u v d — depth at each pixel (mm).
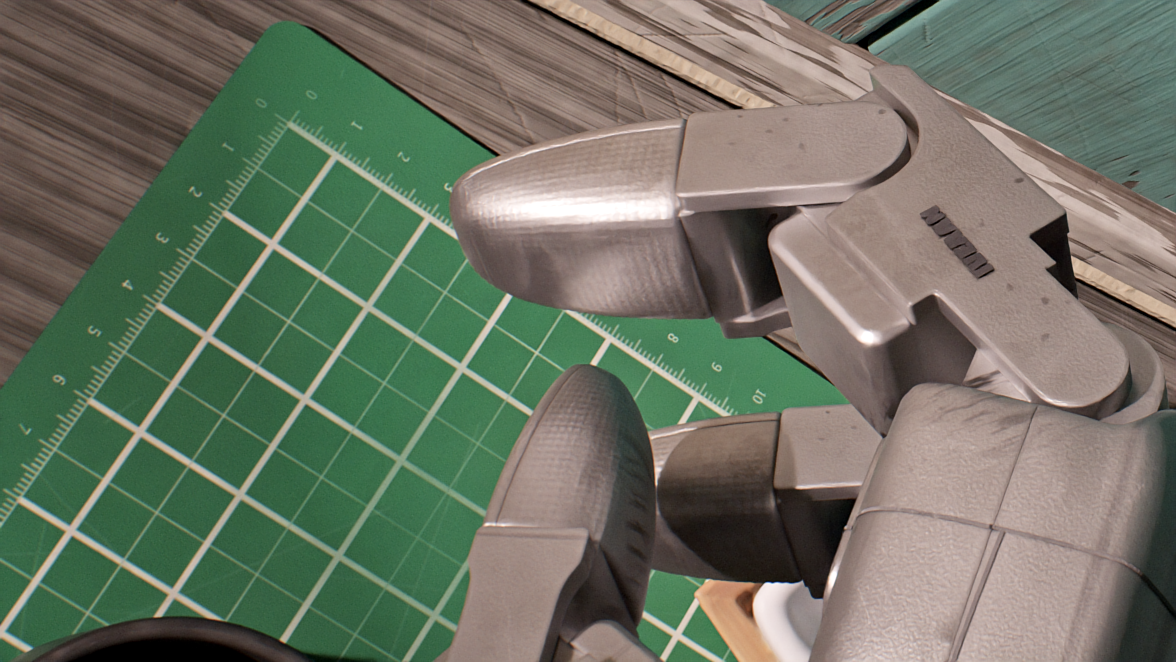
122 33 535
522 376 557
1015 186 275
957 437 247
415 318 549
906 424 251
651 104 586
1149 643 236
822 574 335
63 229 521
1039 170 593
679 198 281
